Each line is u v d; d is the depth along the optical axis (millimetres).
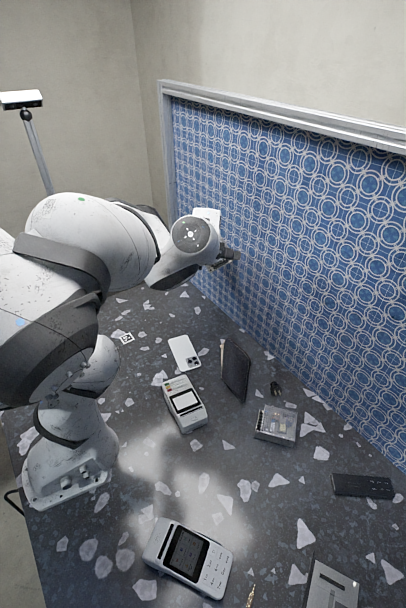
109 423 860
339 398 855
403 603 593
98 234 308
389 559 643
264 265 902
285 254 816
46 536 668
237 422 865
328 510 707
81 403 591
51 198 309
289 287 851
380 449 802
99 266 311
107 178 1534
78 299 285
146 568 629
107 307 1218
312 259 749
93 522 687
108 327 1137
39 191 1392
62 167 1395
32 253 282
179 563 595
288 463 784
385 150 504
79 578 617
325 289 751
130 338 1096
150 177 1655
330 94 743
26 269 273
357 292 681
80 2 1145
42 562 635
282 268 845
